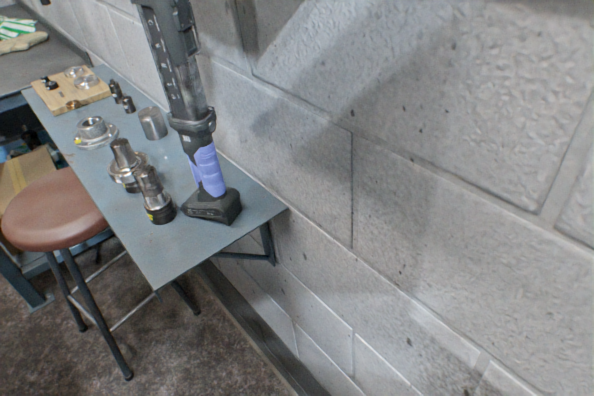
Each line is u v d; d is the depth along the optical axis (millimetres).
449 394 541
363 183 465
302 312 862
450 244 399
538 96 263
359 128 428
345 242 564
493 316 399
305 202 603
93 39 1185
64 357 1476
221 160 758
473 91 299
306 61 439
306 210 613
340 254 596
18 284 1558
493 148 308
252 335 1427
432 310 482
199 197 613
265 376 1367
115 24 936
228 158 778
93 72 1146
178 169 747
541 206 301
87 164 784
